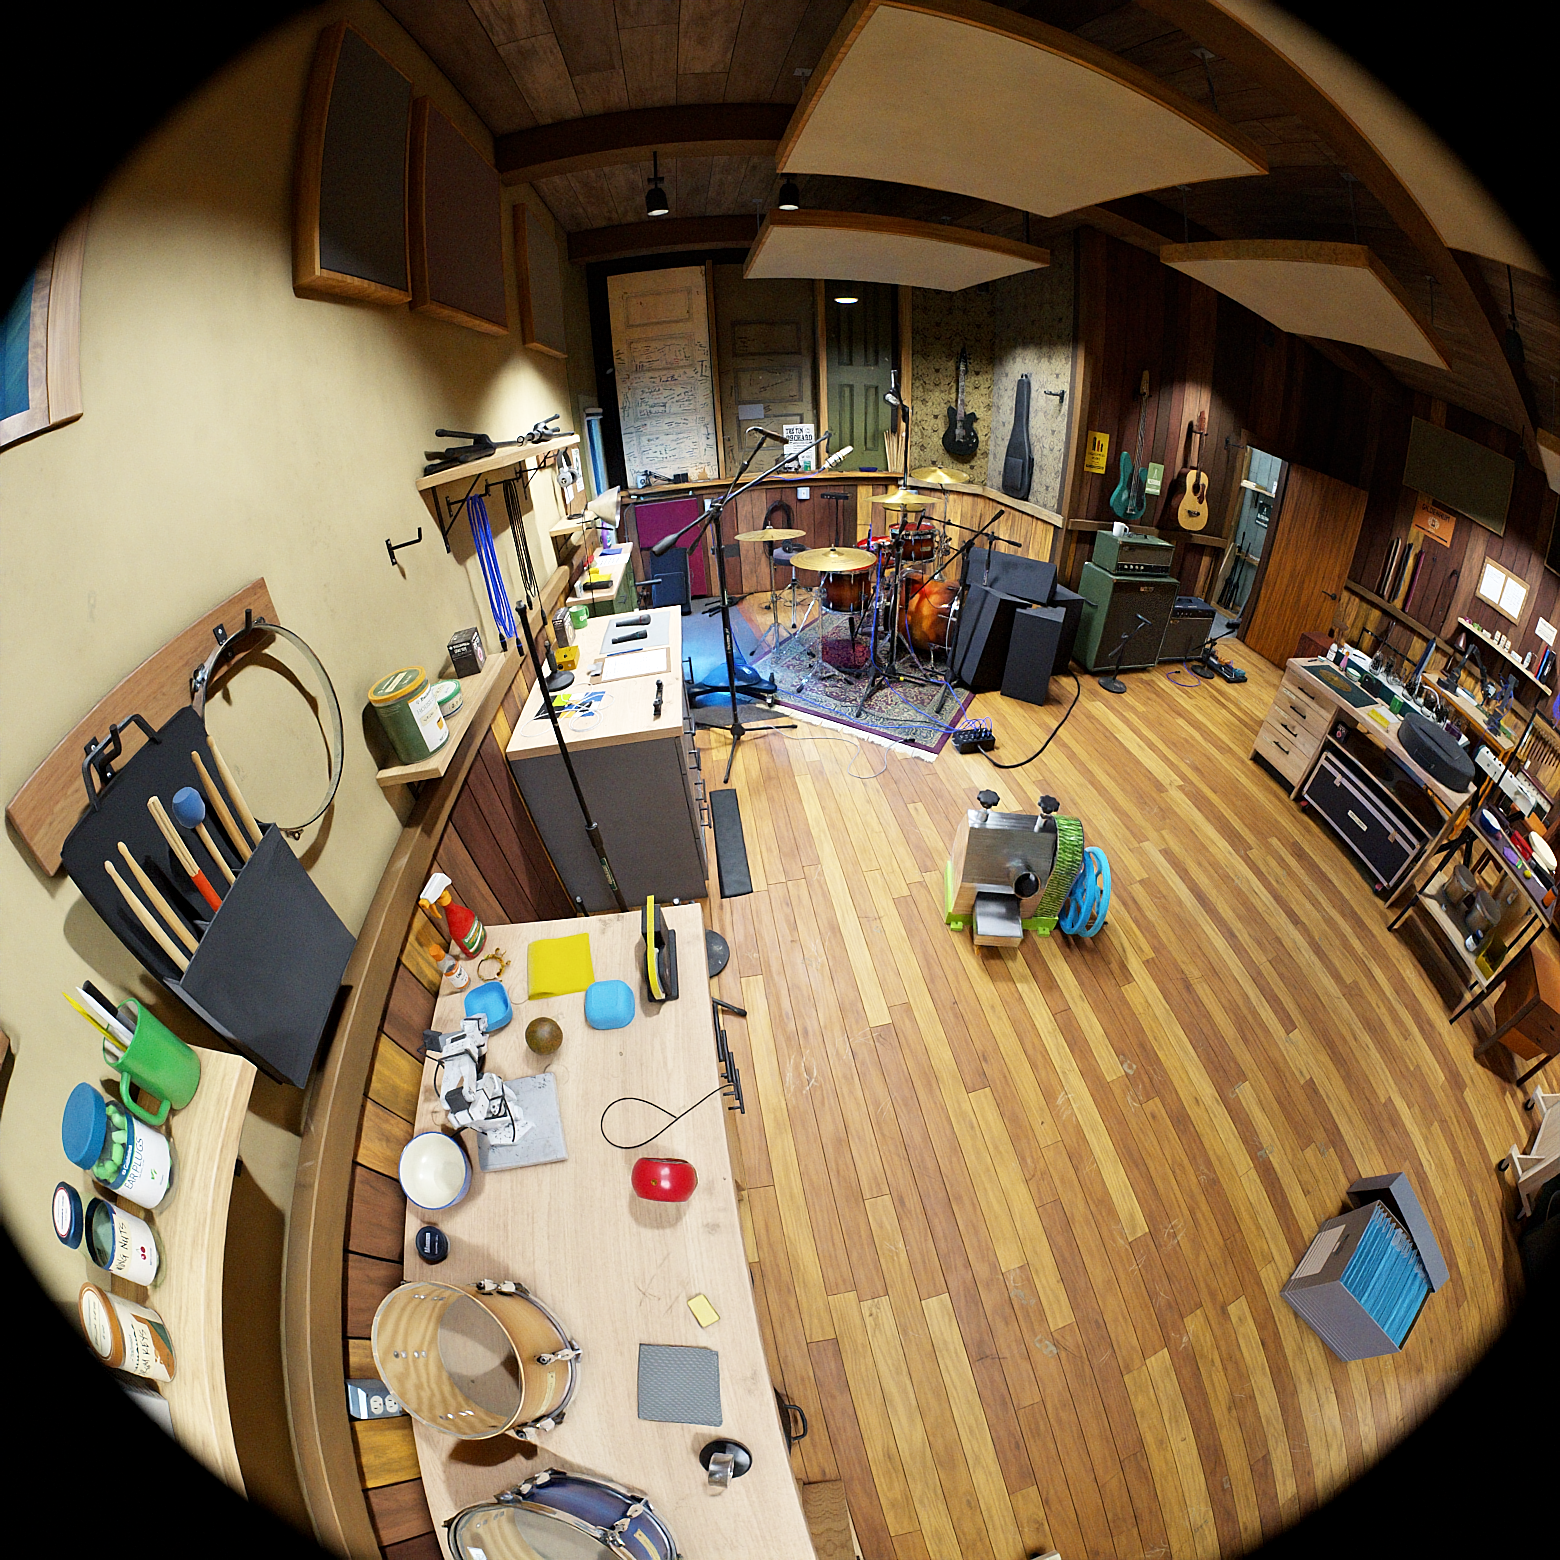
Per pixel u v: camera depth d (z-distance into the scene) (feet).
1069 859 5.714
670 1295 1.777
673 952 3.444
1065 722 10.314
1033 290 8.790
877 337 12.142
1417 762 4.821
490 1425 0.858
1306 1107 3.690
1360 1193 2.427
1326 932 5.561
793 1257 3.647
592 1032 3.007
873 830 8.128
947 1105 4.810
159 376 0.709
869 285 11.098
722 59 2.252
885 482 14.885
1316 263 2.212
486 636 5.047
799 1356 2.828
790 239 5.916
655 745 5.559
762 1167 4.397
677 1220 2.116
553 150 3.318
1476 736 6.593
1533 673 4.165
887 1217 3.921
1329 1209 2.540
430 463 3.643
